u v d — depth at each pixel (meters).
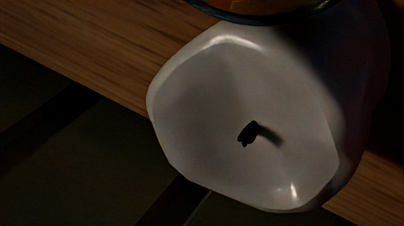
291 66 0.174
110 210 0.278
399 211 0.274
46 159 0.291
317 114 0.178
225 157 0.202
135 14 0.275
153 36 0.277
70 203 0.274
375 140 0.261
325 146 0.184
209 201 0.302
